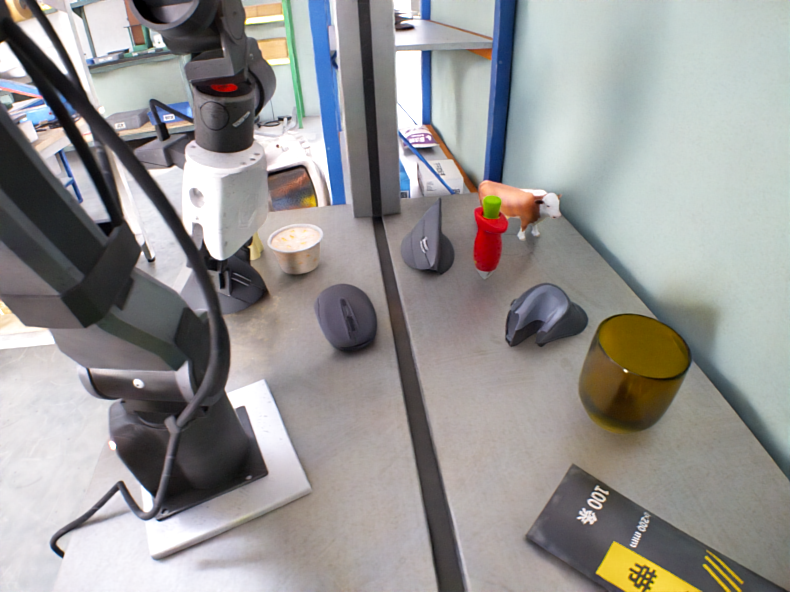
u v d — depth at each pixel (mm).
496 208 474
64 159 2349
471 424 371
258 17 3286
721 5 344
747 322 375
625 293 507
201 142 371
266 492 316
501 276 547
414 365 447
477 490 320
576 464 332
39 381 1444
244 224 442
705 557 244
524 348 442
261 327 487
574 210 703
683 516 286
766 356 354
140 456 272
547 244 605
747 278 371
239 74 353
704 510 288
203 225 401
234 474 323
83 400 1372
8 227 134
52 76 120
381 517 307
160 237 2313
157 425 265
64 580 260
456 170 1206
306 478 326
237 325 492
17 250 142
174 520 296
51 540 287
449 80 1414
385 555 284
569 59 646
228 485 316
